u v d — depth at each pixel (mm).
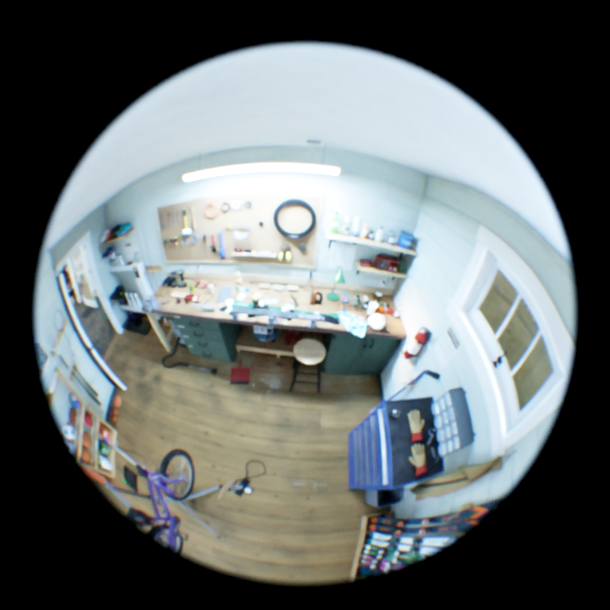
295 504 1207
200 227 1802
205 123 349
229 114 324
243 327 2697
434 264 1410
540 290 278
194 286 2109
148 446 1293
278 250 1996
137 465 393
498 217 557
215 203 1617
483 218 716
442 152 392
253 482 1360
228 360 2313
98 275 1665
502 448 282
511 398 470
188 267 2173
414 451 897
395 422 1097
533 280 338
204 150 992
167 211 1623
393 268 1883
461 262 1043
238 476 1383
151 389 1900
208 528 638
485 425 568
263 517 1025
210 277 2247
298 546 681
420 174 1302
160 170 1253
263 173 1466
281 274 2220
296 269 2168
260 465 1525
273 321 1688
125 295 2297
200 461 1410
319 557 475
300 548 648
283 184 1545
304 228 1822
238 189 1567
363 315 1986
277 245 1957
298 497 1278
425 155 579
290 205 1667
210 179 1464
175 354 2397
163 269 2184
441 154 426
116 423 1269
